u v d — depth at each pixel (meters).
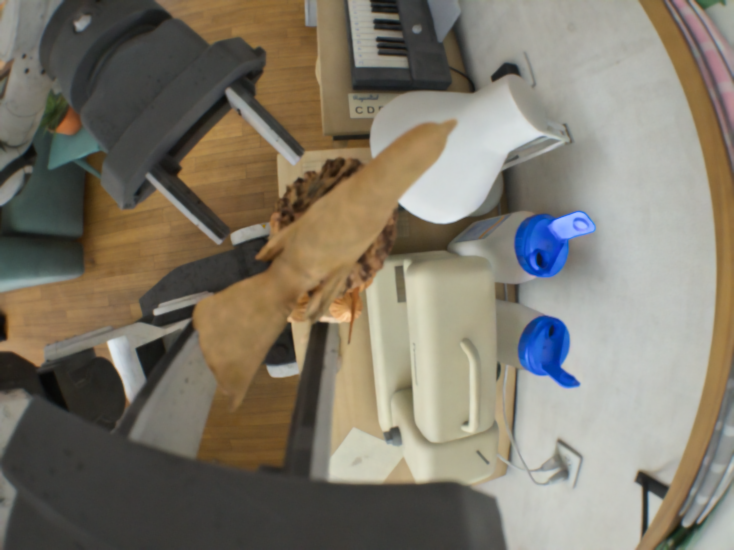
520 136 0.196
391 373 0.563
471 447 0.384
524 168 0.603
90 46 0.086
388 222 0.116
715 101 0.088
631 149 0.322
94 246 1.157
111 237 1.174
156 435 0.057
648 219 0.318
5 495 0.064
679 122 0.222
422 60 0.637
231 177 1.263
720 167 0.098
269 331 0.098
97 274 1.166
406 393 0.536
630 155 0.328
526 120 0.182
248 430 1.318
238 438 1.311
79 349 0.323
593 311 0.453
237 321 0.093
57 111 0.576
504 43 0.546
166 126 0.128
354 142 1.340
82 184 0.991
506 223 0.478
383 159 0.073
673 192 0.264
